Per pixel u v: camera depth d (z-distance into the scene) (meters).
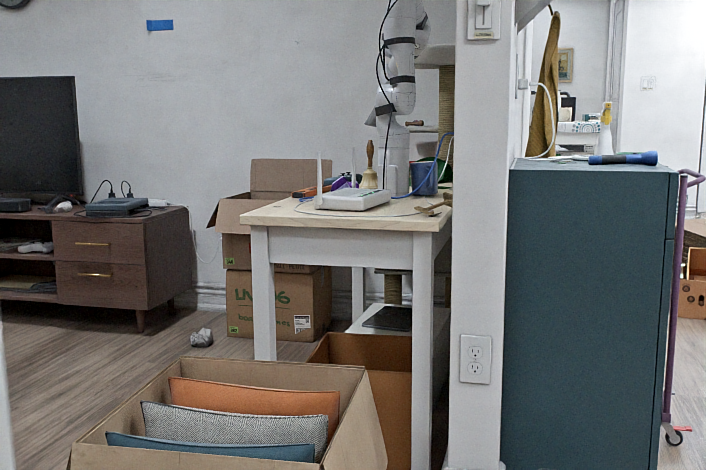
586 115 4.868
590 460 1.691
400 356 2.183
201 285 3.570
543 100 2.795
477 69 1.545
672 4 6.062
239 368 1.694
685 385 2.577
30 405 2.443
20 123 3.394
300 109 3.299
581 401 1.672
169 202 3.409
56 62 3.579
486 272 1.616
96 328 3.301
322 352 2.138
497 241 1.598
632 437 1.656
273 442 1.384
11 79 3.365
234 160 3.426
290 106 3.309
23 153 3.419
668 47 6.127
